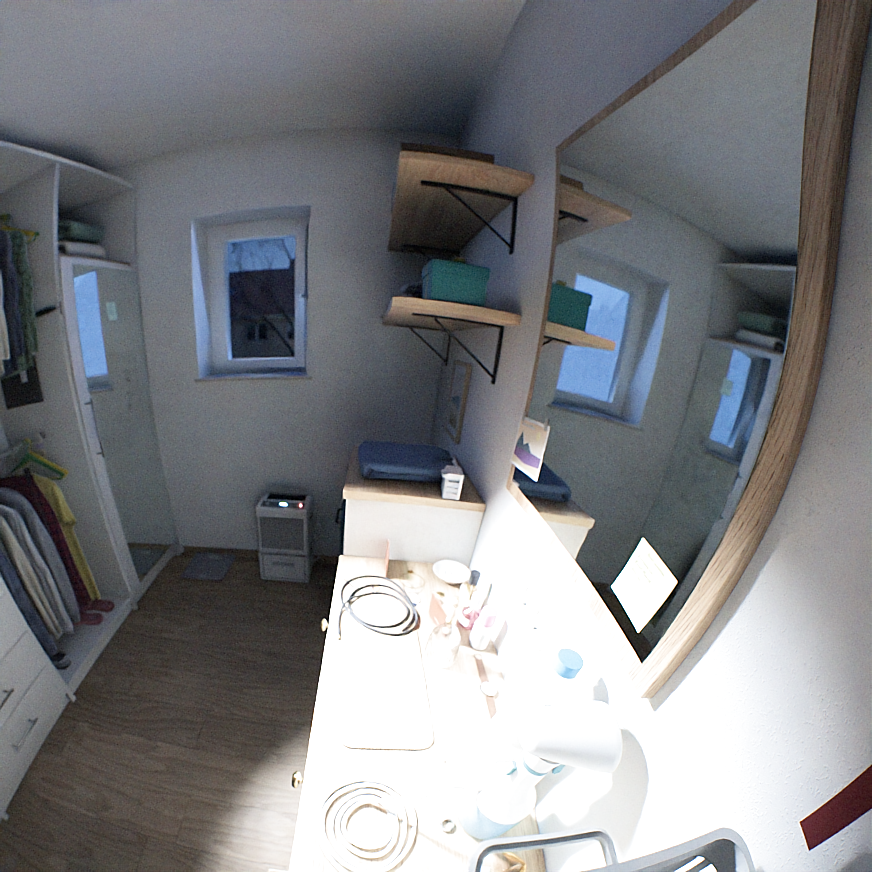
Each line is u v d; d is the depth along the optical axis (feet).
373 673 2.446
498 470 2.842
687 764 0.789
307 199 3.791
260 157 3.303
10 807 3.326
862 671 0.253
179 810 3.752
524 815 1.358
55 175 2.031
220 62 1.208
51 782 3.742
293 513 6.375
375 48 1.097
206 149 3.143
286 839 3.595
